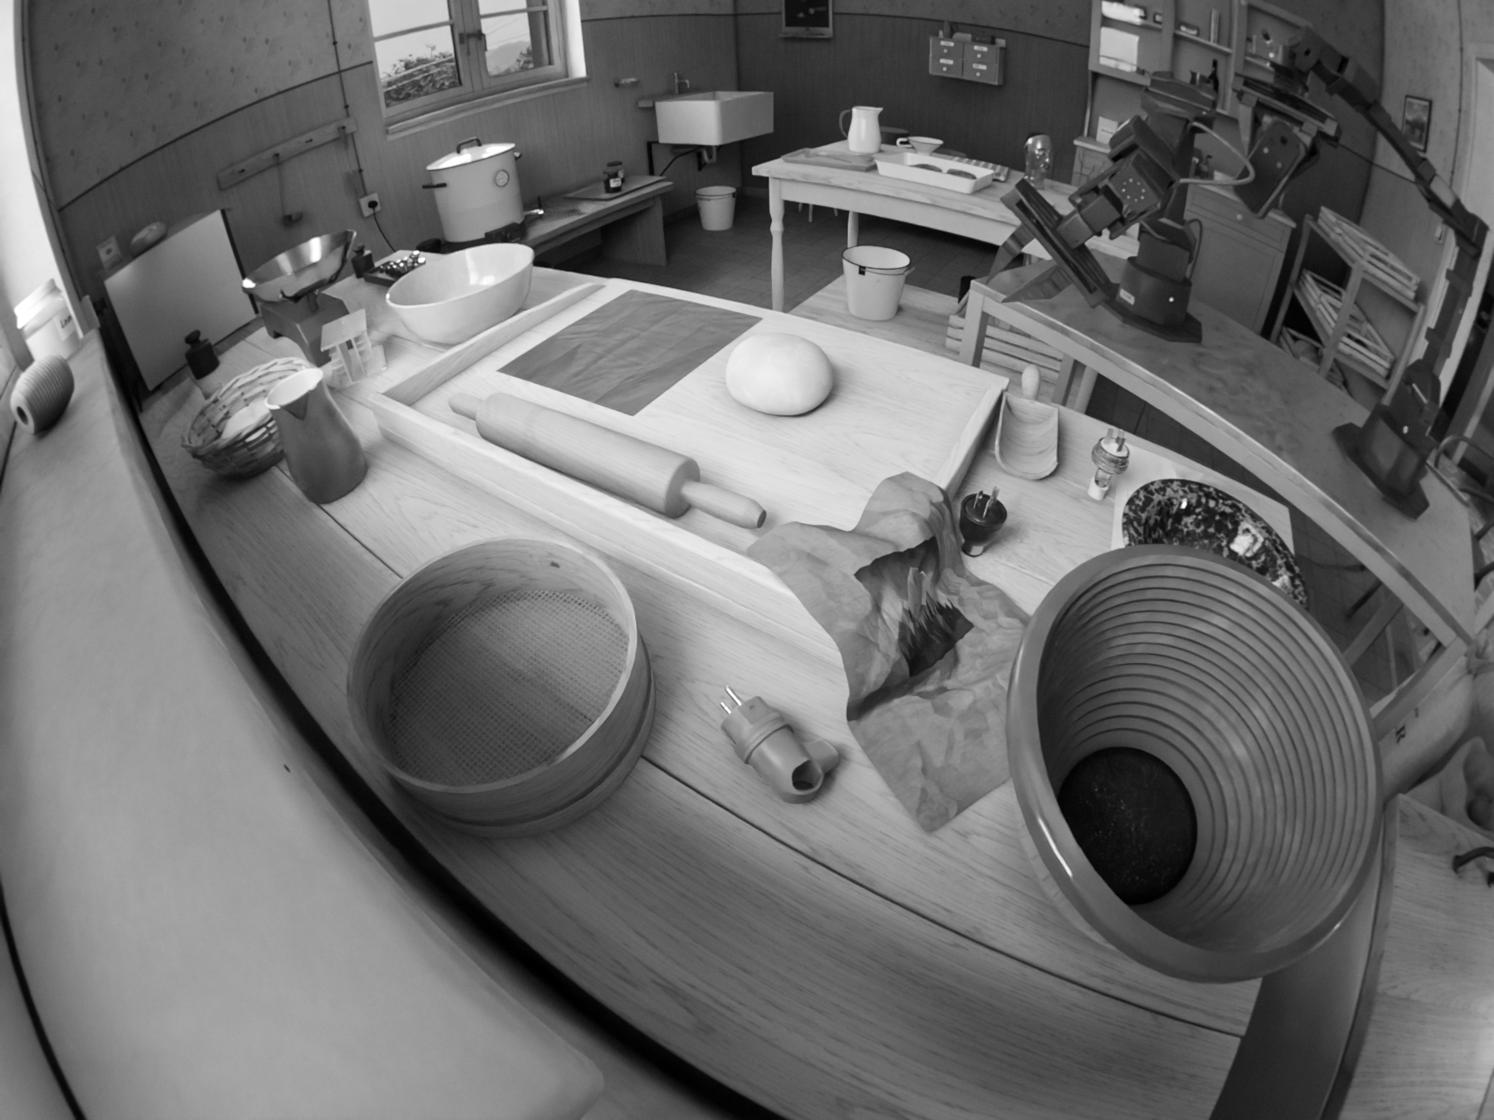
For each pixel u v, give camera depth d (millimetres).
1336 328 1515
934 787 402
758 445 651
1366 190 1620
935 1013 294
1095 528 573
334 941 104
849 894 357
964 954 319
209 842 116
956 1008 294
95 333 559
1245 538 506
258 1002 89
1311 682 277
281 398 609
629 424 689
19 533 224
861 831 387
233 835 119
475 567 503
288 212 1808
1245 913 226
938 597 510
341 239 920
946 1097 252
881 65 3021
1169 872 305
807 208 3925
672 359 787
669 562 524
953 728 420
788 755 395
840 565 469
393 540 607
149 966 86
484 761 433
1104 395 2196
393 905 115
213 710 147
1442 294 1016
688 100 3150
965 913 339
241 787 130
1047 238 542
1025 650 294
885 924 340
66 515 230
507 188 2148
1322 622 1340
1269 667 309
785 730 410
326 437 616
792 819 397
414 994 98
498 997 106
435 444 658
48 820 106
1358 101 301
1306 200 1955
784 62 3326
